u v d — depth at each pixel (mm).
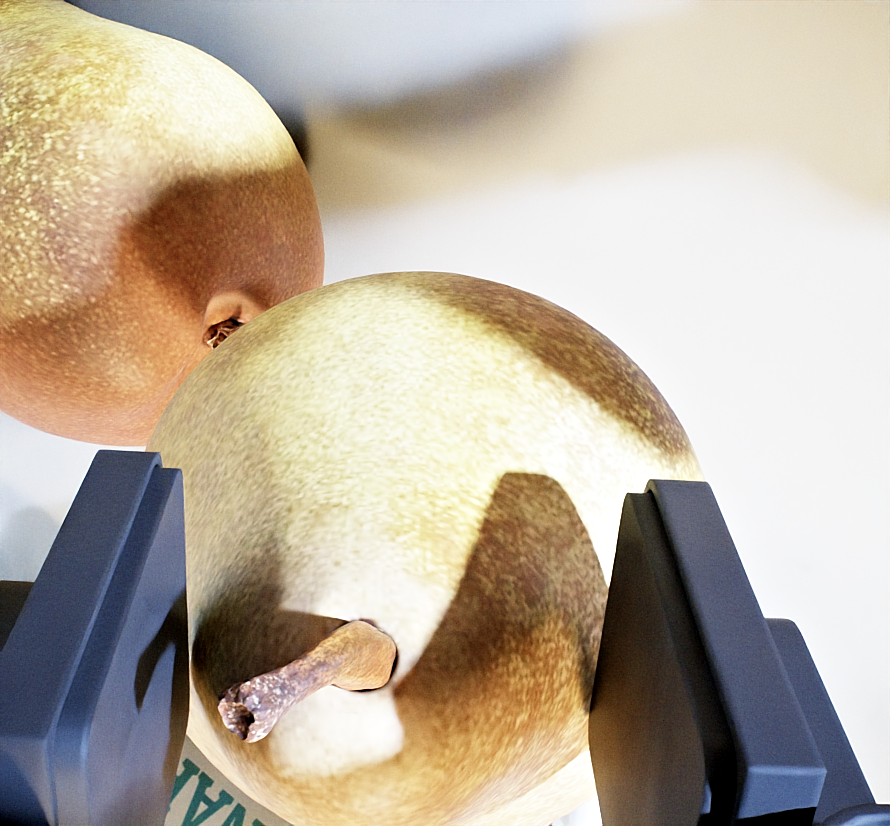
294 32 222
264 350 140
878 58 176
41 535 390
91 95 191
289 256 208
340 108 228
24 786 78
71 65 194
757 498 238
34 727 77
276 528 116
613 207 213
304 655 93
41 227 187
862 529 230
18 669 82
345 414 127
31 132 188
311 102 230
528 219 223
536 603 116
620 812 108
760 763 79
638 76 195
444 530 114
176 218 191
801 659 103
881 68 176
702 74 190
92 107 190
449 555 112
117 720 89
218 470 131
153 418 211
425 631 105
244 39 229
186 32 234
